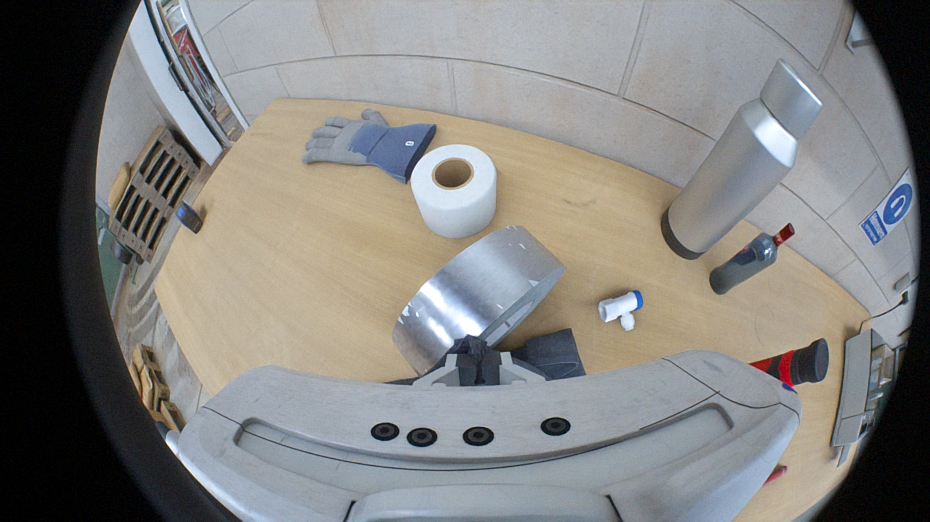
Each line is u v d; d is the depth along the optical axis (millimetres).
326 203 372
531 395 81
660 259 326
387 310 302
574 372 260
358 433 59
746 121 164
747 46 162
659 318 290
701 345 268
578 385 84
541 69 336
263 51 418
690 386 68
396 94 465
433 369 142
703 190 248
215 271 317
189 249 337
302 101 517
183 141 1667
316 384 80
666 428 55
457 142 419
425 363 168
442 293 165
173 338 981
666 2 182
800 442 139
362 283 316
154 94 892
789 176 246
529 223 352
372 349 280
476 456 54
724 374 65
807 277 292
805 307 265
